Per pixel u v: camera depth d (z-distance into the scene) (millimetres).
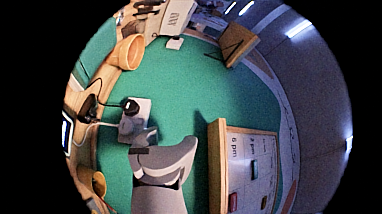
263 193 358
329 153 358
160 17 202
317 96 657
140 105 224
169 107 300
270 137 507
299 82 987
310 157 741
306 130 912
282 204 456
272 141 508
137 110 207
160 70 323
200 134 322
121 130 162
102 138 158
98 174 86
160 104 288
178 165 98
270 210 350
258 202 327
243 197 302
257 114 521
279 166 513
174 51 392
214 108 382
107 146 164
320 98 599
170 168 87
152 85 291
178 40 391
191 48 461
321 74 431
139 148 89
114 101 207
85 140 84
